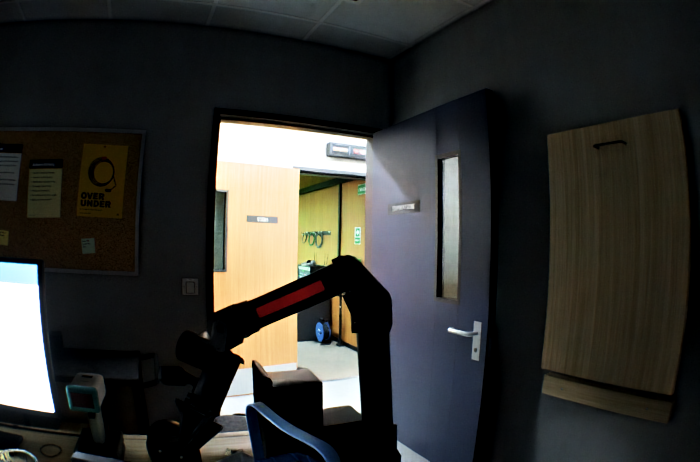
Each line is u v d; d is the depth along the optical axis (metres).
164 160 1.974
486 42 1.837
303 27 2.182
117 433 0.686
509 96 1.722
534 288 1.581
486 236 1.654
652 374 0.971
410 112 2.431
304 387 0.727
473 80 1.935
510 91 1.715
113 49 1.823
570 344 1.304
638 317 1.061
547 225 1.538
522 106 1.655
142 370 1.866
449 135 1.880
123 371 1.475
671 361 0.915
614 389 1.138
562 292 1.367
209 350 0.677
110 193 1.823
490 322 1.620
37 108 1.621
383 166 2.401
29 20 1.538
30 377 0.547
